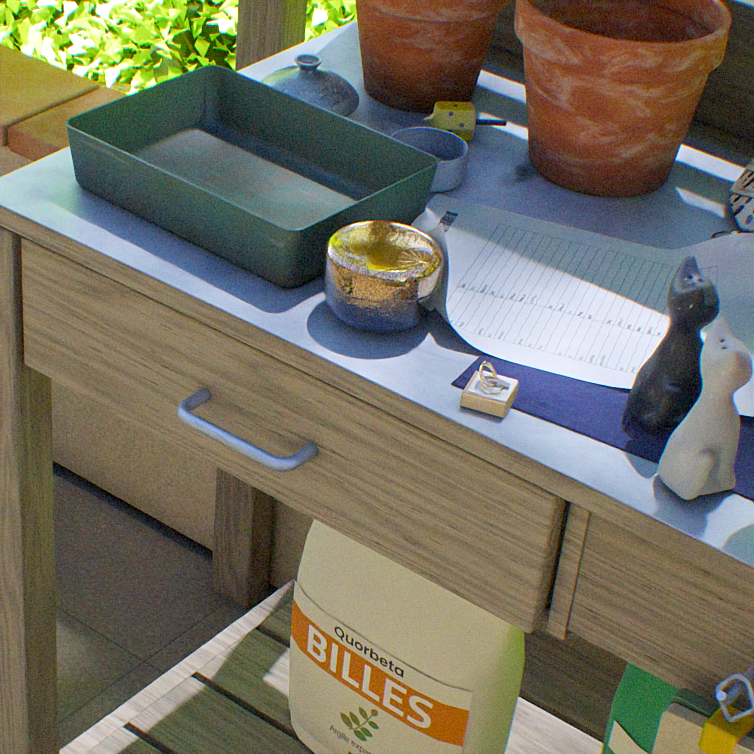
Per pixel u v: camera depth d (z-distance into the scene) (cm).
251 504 221.9
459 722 167.4
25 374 150.4
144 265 133.6
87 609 231.0
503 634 162.8
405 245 125.8
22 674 169.4
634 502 112.6
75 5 277.7
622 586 119.0
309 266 130.9
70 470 254.0
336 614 172.3
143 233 137.4
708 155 152.4
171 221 136.3
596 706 190.8
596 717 189.5
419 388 121.9
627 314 130.3
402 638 167.6
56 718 176.4
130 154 135.8
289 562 231.5
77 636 226.8
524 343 126.6
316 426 129.3
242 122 149.7
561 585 122.6
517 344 126.4
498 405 118.8
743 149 154.1
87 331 141.6
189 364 135.3
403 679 168.7
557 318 129.4
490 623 162.9
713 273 134.4
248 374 131.6
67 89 237.2
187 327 133.7
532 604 123.0
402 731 172.0
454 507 123.8
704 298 112.7
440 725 168.4
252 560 227.5
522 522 120.2
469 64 153.9
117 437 243.5
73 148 140.3
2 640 169.1
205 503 237.4
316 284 132.3
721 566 109.9
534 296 131.8
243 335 129.2
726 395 109.3
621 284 133.7
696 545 110.5
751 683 110.9
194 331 133.4
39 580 164.4
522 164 149.2
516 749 185.4
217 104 150.9
